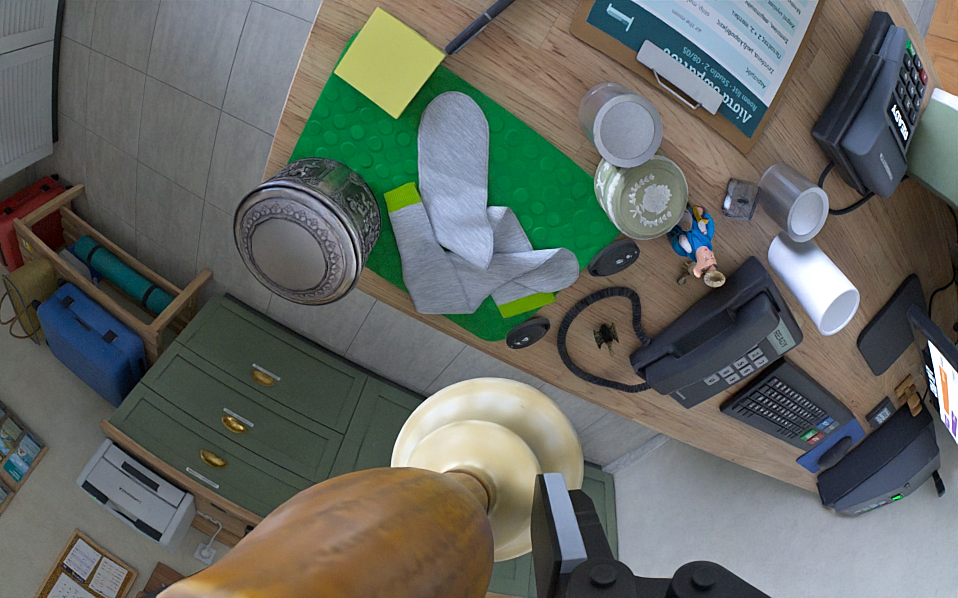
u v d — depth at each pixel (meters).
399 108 0.353
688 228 0.314
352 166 0.408
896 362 0.321
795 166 0.279
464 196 0.393
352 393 1.528
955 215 0.168
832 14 0.184
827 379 0.389
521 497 0.093
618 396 0.499
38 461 0.978
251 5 1.025
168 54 1.162
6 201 1.310
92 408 1.296
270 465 1.158
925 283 0.243
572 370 0.476
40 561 0.706
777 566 0.596
